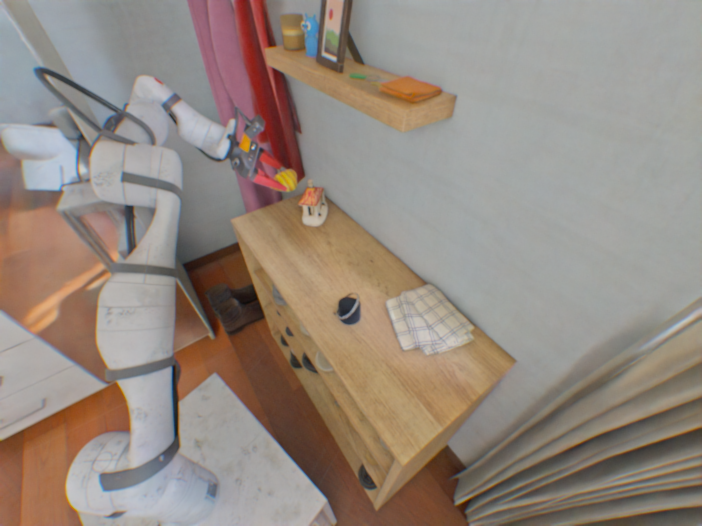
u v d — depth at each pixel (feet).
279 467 2.171
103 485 1.232
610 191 1.291
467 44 1.523
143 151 1.396
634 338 1.459
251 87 3.035
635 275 1.345
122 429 4.106
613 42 1.096
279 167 2.719
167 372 1.432
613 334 1.533
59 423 4.161
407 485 3.664
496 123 1.571
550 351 1.896
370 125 2.408
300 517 1.979
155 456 1.326
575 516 1.842
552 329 1.816
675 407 1.216
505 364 2.140
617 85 1.135
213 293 5.139
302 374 4.464
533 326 1.923
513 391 2.340
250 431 2.334
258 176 2.394
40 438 4.034
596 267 1.465
